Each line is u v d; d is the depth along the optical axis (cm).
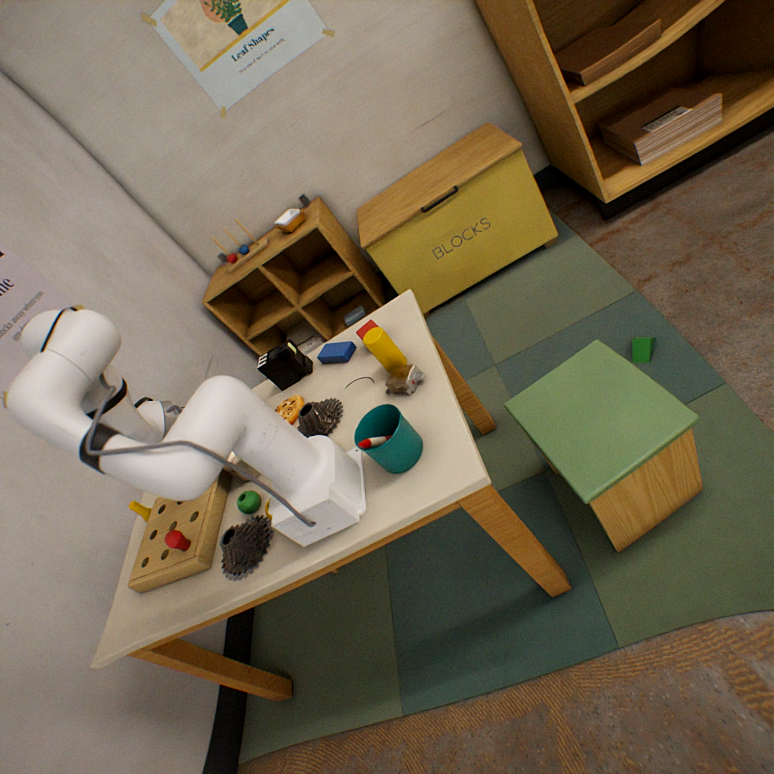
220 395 58.2
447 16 154.9
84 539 99.6
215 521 85.1
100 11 145.8
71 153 160.1
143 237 177.8
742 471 86.0
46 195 139.5
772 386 93.3
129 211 177.2
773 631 71.2
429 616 104.0
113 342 59.1
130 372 138.9
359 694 99.5
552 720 77.3
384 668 100.9
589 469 76.7
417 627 103.7
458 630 98.1
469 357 155.2
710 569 78.6
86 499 105.3
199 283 197.8
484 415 124.8
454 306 180.1
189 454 53.3
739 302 111.0
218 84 161.6
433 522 120.3
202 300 183.8
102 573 99.2
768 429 88.1
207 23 148.8
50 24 147.9
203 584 77.3
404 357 86.7
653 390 79.4
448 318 177.0
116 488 114.7
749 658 70.6
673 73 171.7
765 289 109.0
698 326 114.1
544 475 111.6
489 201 157.3
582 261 155.7
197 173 181.1
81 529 100.2
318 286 190.2
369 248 163.5
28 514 91.4
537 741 76.6
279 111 170.4
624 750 71.1
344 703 99.7
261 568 72.4
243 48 155.0
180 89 160.9
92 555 99.3
